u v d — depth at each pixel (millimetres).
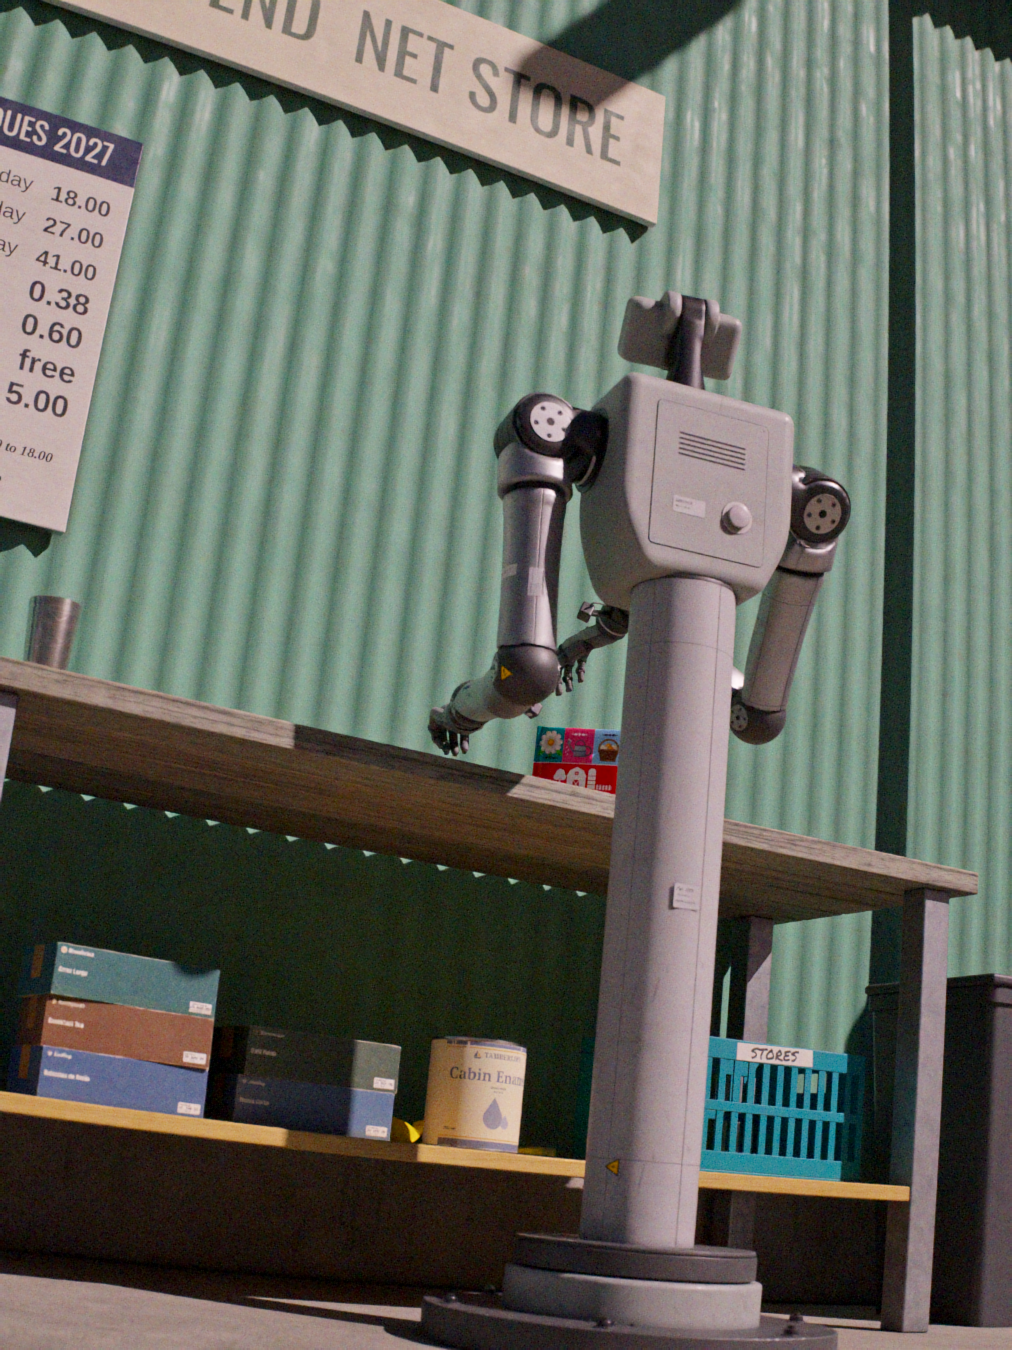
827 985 3550
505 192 3568
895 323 4092
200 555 3050
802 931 3547
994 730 3948
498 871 3131
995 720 3955
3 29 3068
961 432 4128
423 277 3411
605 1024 2205
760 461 2442
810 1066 2827
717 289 3821
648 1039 2162
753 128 3996
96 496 2982
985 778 3912
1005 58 4558
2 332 2910
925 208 4235
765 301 3880
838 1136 2896
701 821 2258
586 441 2418
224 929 2917
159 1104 2269
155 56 3221
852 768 3702
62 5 3117
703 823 2259
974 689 3938
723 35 4011
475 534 3361
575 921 3283
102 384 3019
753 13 4096
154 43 3229
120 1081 2247
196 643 3020
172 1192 2754
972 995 3073
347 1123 2395
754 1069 2771
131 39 3190
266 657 3073
